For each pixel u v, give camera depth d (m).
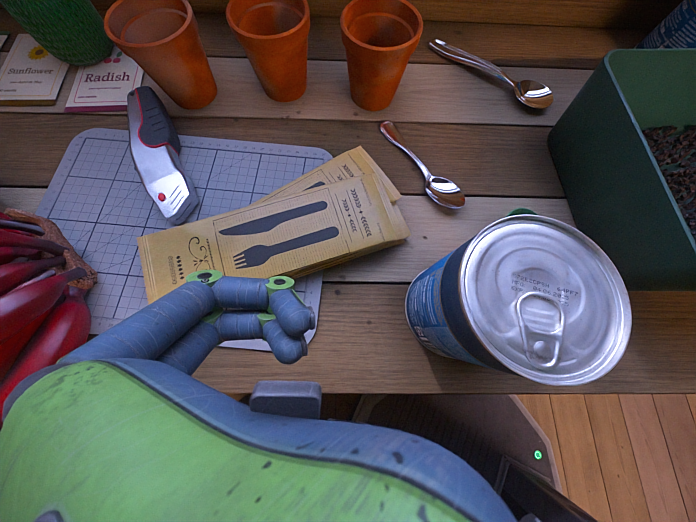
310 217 0.217
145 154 0.244
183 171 0.255
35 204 0.252
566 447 0.929
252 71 0.310
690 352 0.226
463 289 0.126
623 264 0.211
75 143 0.270
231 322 0.118
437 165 0.277
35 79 0.294
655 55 0.221
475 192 0.268
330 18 0.341
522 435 0.708
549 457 0.695
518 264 0.131
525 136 0.292
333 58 0.320
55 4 0.249
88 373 0.050
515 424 0.716
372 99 0.279
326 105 0.297
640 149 0.190
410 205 0.262
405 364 0.217
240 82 0.304
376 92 0.269
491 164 0.279
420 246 0.249
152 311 0.089
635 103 0.263
